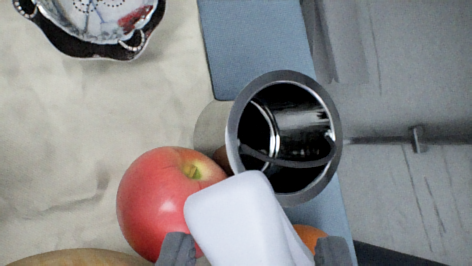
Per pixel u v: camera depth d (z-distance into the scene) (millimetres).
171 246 192
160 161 293
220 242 192
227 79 372
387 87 784
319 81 699
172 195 278
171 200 277
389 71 771
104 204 332
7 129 308
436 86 700
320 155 335
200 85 362
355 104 862
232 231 192
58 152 320
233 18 375
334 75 623
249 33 380
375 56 790
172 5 353
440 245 771
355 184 920
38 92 315
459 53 653
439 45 677
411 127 742
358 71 628
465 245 727
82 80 327
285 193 312
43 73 317
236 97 295
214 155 327
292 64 396
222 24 371
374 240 913
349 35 633
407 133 772
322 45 693
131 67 340
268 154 385
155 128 347
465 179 697
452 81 674
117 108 336
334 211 412
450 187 724
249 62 380
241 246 190
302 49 400
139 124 342
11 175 308
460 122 680
